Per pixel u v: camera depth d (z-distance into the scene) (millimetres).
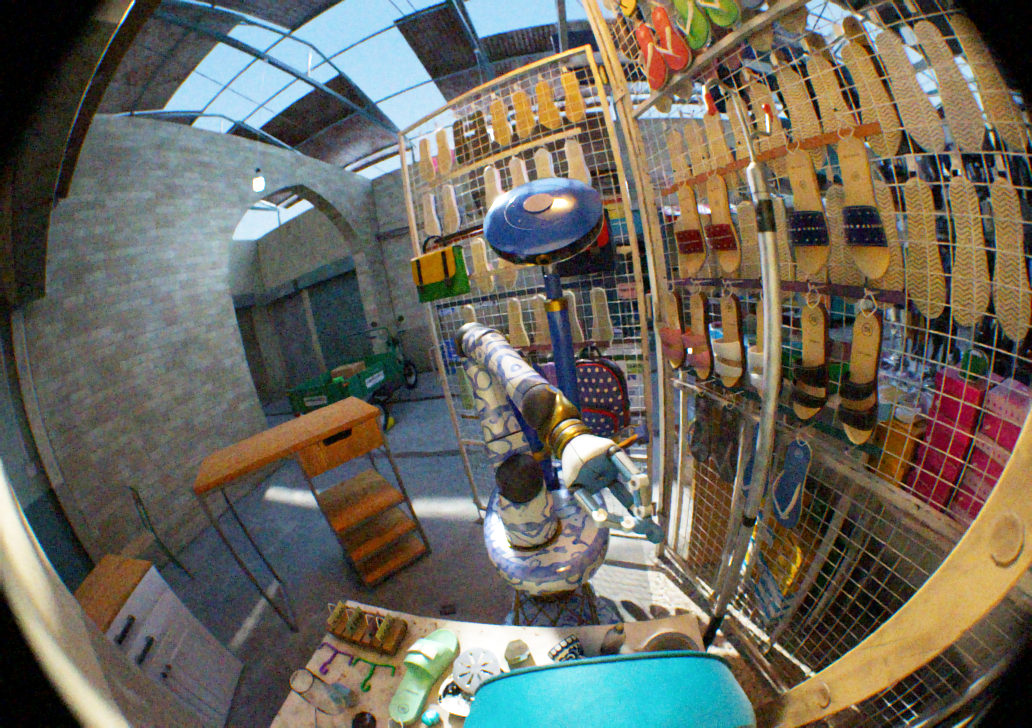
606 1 697
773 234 272
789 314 4386
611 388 1199
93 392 960
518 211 684
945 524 196
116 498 1026
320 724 304
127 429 1294
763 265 294
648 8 564
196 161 1805
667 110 750
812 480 1282
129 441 1297
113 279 1129
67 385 679
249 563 1603
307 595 1408
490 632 582
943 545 208
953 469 224
